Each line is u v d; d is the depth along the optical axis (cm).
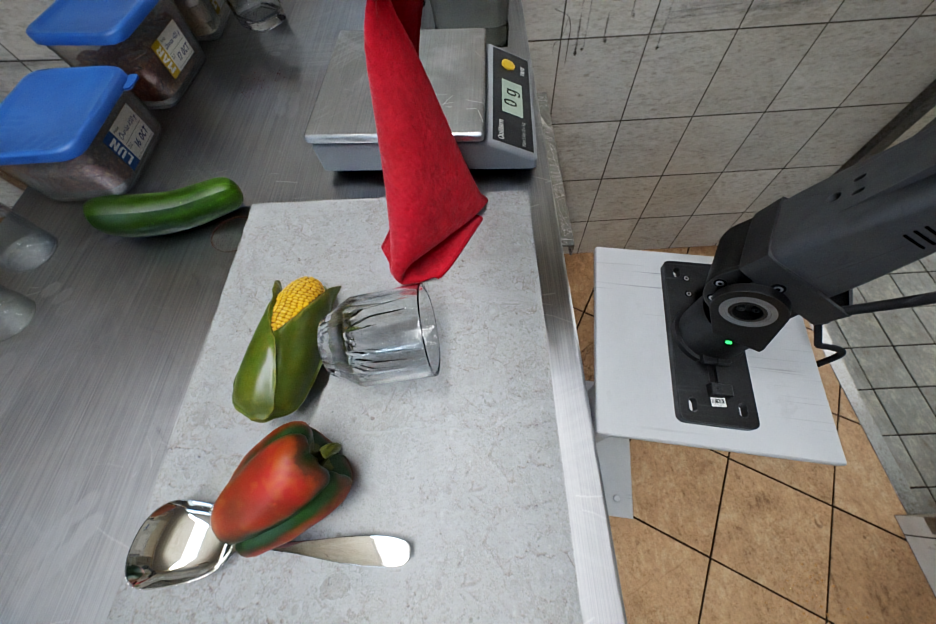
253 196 45.1
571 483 29.6
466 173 36.7
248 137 50.3
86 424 32.8
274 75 56.8
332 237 41.8
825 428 33.6
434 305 37.4
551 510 28.7
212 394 33.6
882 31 80.4
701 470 111.7
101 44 44.8
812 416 34.1
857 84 90.9
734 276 26.1
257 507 23.1
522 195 44.1
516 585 26.5
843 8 76.0
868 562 100.5
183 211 39.9
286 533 24.7
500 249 40.5
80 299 38.8
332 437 31.6
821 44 82.0
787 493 108.4
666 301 39.2
